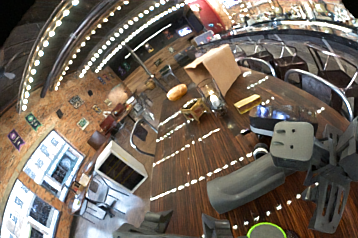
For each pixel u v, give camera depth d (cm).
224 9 458.8
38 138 290.5
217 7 488.4
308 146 8.7
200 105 67.1
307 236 15.9
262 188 25.8
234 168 40.7
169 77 922.0
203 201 39.3
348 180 6.2
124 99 1079.9
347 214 10.5
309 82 38.3
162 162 65.7
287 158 9.8
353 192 11.6
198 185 44.5
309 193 12.2
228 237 11.7
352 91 30.5
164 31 901.5
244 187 27.5
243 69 86.0
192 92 108.4
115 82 1047.2
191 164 53.2
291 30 67.8
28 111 244.7
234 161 42.4
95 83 771.7
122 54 988.2
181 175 52.3
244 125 49.8
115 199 244.7
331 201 7.7
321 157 8.6
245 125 49.5
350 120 20.1
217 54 63.2
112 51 523.9
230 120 56.7
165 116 105.6
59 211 285.8
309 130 9.1
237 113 57.0
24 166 202.0
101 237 188.0
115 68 1071.1
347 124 19.8
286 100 43.6
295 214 21.3
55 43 194.5
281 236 16.4
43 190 252.1
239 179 28.6
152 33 899.0
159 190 53.7
